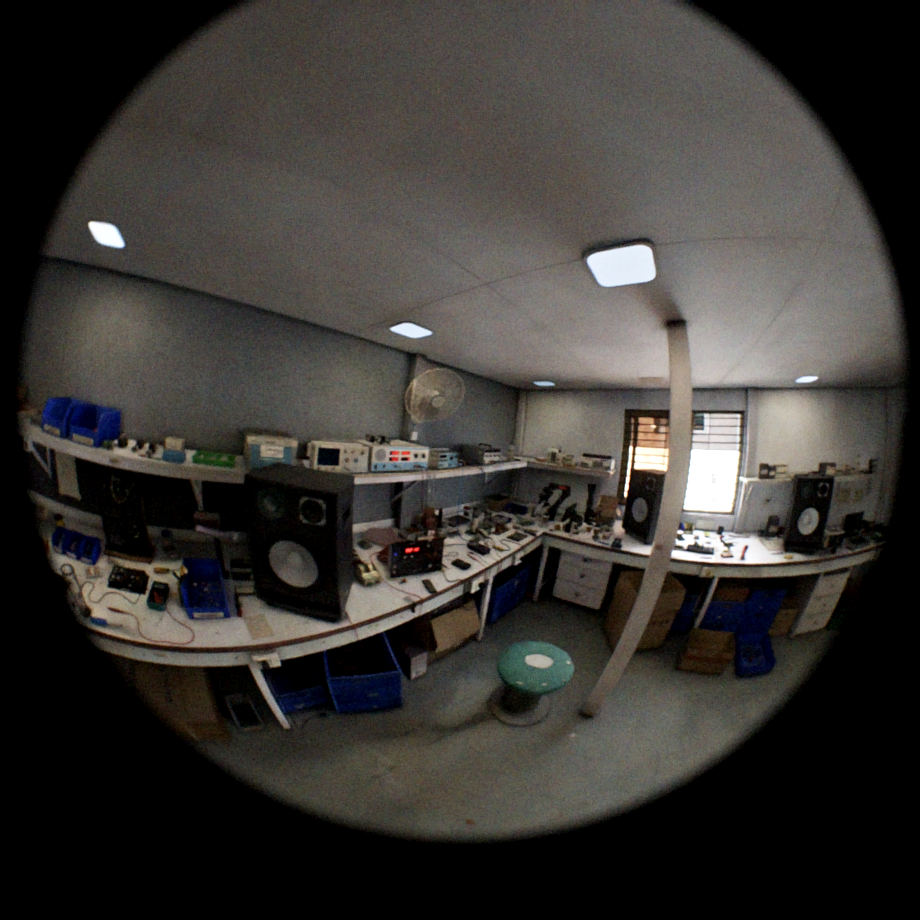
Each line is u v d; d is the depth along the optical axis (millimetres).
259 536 763
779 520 1067
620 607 1423
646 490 1886
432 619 1280
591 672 1051
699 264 551
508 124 324
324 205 551
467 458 2470
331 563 818
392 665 940
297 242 706
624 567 2218
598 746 382
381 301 1197
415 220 635
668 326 962
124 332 596
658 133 241
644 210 450
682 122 191
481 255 783
